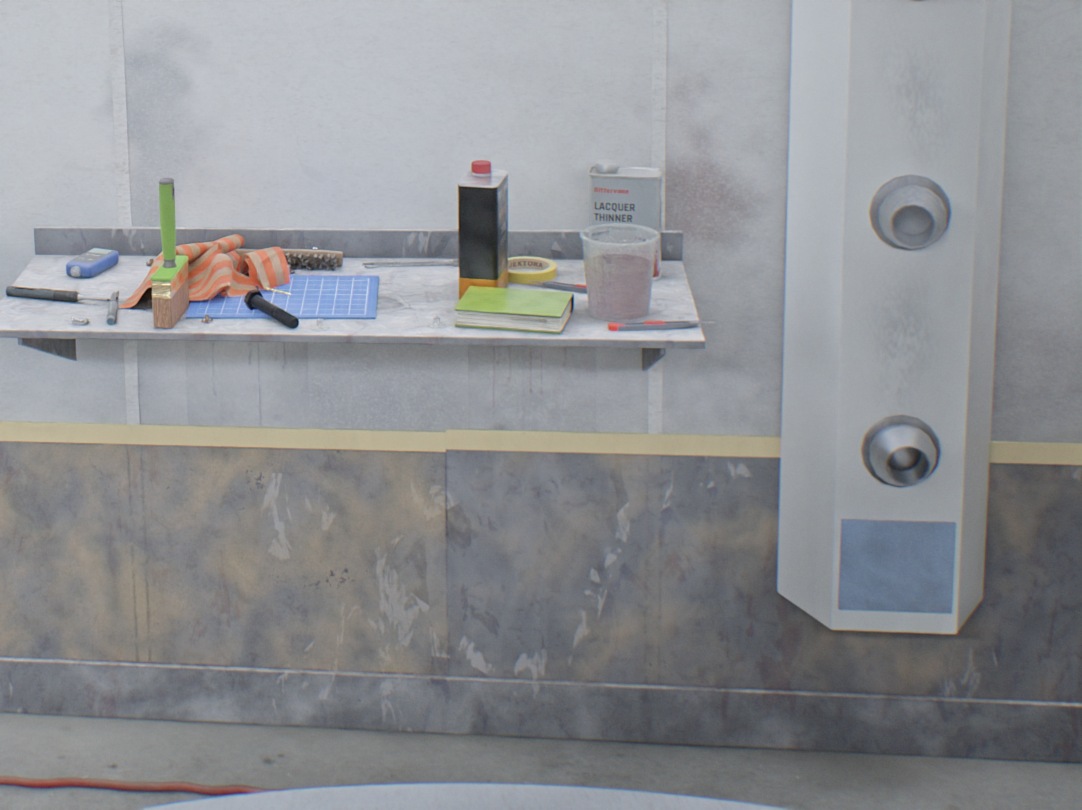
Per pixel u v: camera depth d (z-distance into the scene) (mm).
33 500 3749
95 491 3725
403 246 3509
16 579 3788
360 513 3651
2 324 3246
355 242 3522
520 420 3571
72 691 3808
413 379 3586
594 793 1957
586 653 3638
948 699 3542
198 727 3764
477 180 3260
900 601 3369
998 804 3416
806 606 3465
